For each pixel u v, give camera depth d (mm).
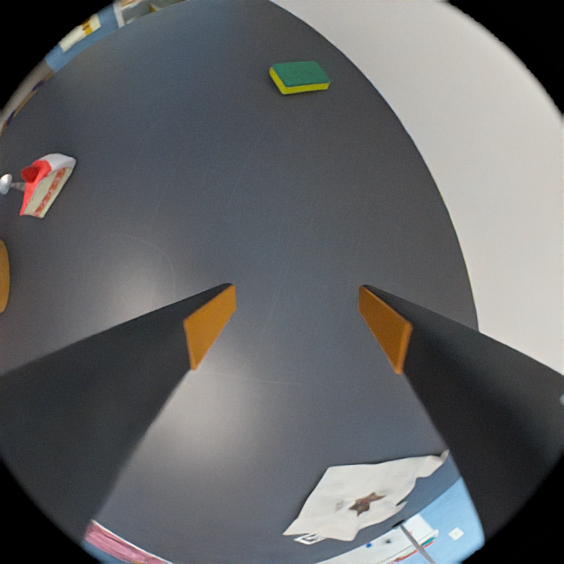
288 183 302
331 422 346
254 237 300
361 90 310
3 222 195
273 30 266
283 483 343
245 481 329
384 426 370
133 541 287
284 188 302
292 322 318
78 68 180
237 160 287
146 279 278
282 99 288
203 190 283
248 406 317
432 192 349
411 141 335
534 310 231
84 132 229
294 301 316
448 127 247
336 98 303
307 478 351
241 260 299
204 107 269
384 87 297
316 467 352
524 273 238
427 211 349
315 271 318
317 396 336
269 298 310
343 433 353
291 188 303
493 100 132
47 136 203
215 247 292
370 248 331
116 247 266
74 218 246
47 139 205
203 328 67
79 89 202
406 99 279
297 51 281
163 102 254
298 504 358
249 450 324
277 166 297
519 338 283
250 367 313
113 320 272
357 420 355
